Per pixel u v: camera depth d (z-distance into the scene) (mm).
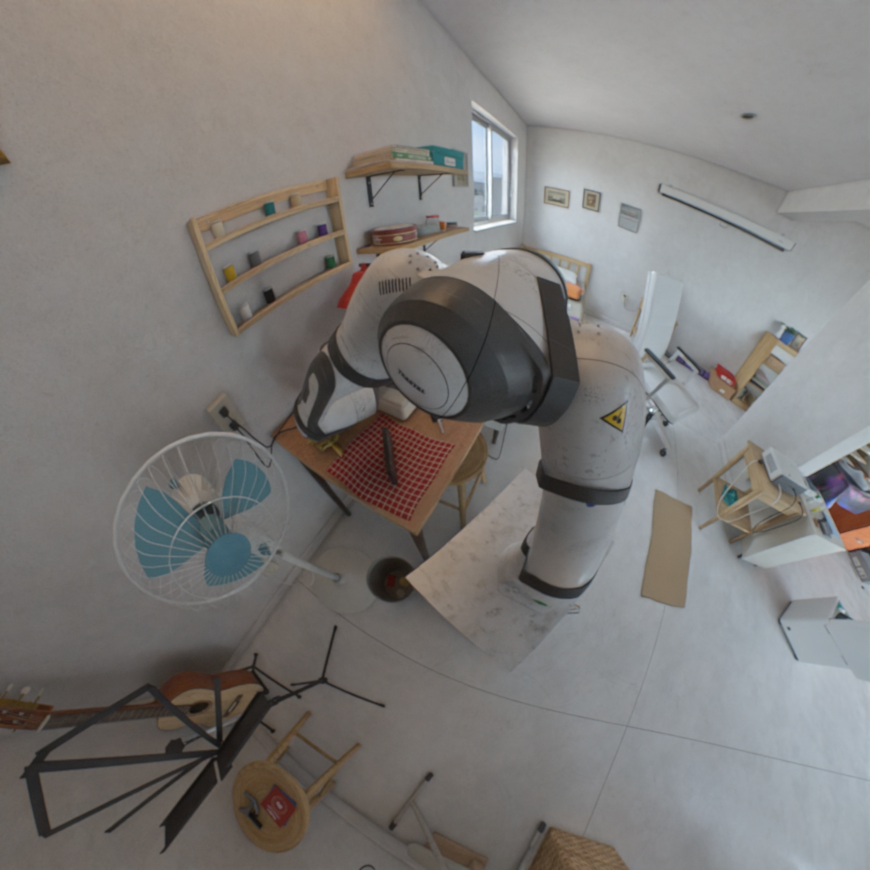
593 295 2543
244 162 276
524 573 285
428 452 730
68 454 176
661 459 1440
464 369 139
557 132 1196
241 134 219
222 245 377
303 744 496
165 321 337
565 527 249
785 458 529
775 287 810
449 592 572
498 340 134
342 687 761
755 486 629
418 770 454
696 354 2023
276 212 449
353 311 251
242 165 278
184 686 317
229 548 311
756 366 1292
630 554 1084
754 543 682
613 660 715
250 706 218
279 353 718
